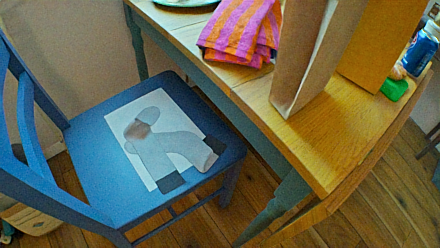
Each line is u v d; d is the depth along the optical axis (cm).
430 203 95.6
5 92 71.7
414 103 37.9
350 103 32.8
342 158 27.1
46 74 79.4
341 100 33.0
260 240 91.6
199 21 44.7
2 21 50.5
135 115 68.4
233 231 93.9
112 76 101.5
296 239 91.2
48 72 79.4
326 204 26.1
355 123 30.5
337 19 17.1
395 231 89.1
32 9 57.3
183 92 73.8
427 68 44.1
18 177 21.9
